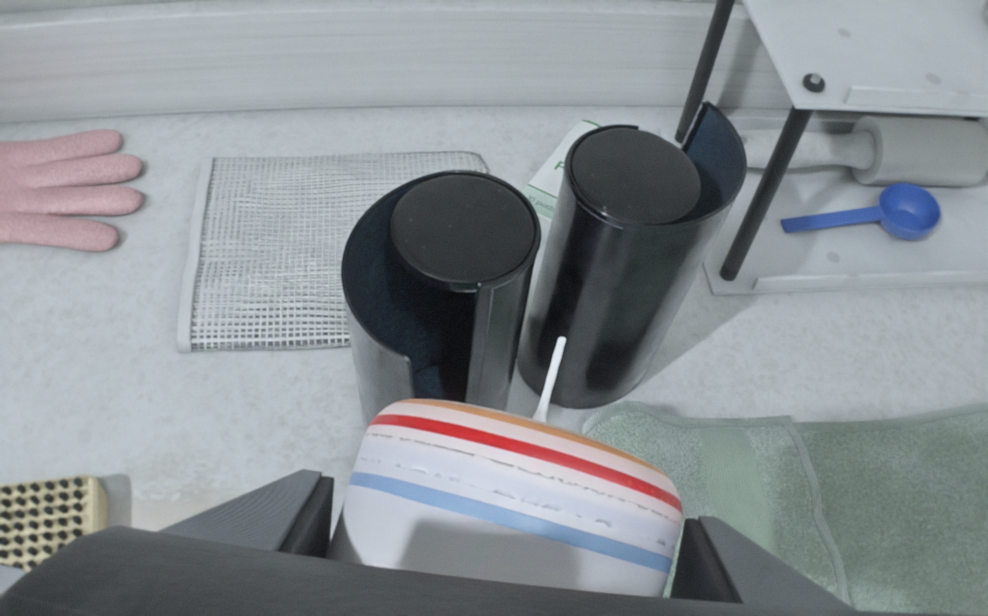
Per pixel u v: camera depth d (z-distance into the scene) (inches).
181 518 17.77
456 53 24.59
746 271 23.24
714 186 17.92
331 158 24.13
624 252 15.70
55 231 21.37
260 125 25.00
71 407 19.02
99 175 22.75
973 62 19.39
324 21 23.13
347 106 25.67
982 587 18.24
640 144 16.33
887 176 24.79
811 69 18.31
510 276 14.22
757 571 4.35
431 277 14.10
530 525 4.12
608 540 4.23
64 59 22.75
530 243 14.67
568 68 25.51
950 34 20.00
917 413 21.20
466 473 4.22
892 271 23.81
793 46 18.75
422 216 14.78
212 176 23.59
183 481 18.30
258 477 18.57
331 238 22.72
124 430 18.85
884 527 18.86
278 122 25.14
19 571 2.24
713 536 4.77
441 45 24.30
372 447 4.67
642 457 17.78
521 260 14.45
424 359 20.09
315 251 21.96
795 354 21.94
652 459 17.85
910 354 22.31
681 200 15.60
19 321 20.22
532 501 4.15
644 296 16.88
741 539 4.77
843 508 19.07
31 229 21.36
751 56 25.82
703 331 22.10
